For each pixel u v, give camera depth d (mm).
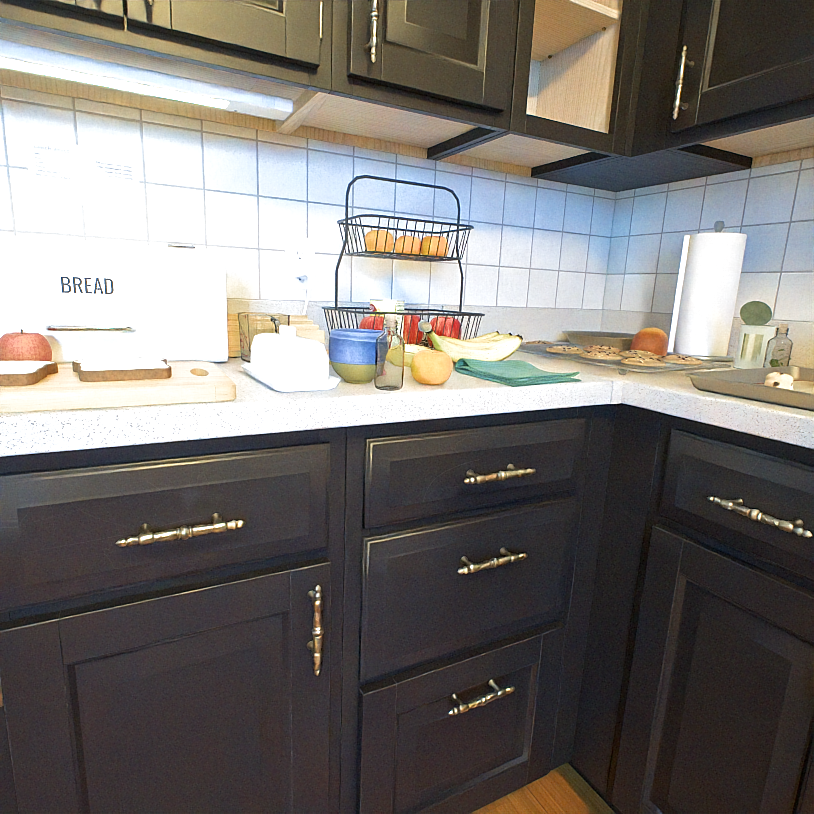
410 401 709
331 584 749
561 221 1559
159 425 569
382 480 733
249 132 1125
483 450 801
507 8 990
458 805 943
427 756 884
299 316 1136
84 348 792
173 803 686
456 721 898
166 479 600
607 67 1224
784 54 931
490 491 825
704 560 803
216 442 634
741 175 1308
